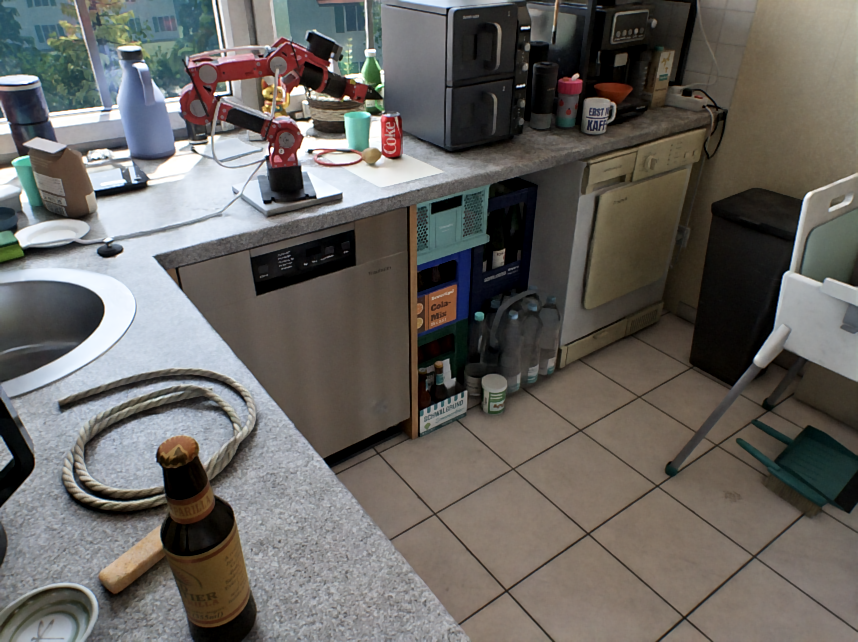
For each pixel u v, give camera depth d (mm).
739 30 2222
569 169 2076
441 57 1788
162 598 660
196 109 1422
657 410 2243
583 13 2017
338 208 1544
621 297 2484
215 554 548
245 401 925
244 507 759
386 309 1793
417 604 653
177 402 923
